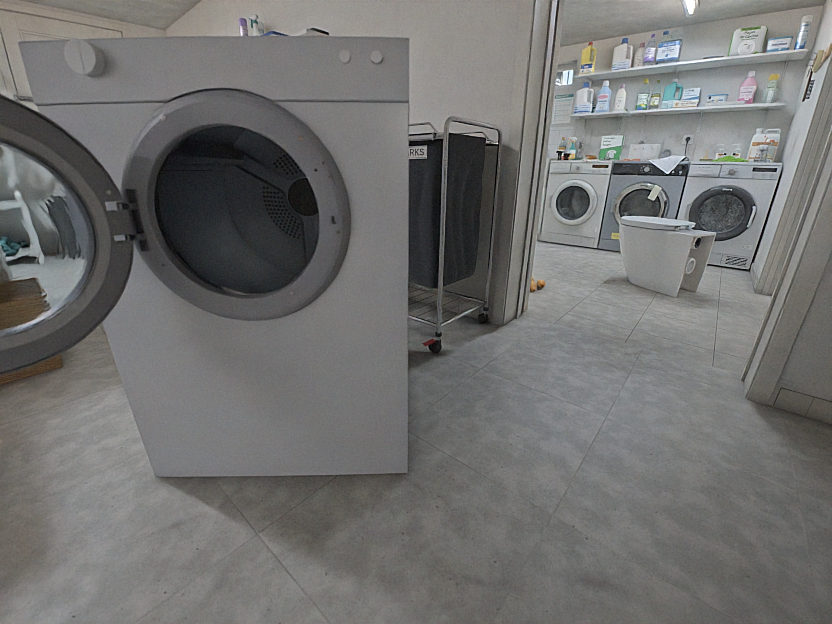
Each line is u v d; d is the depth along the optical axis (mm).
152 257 655
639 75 3435
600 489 849
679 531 742
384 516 781
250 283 1042
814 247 988
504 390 1245
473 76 1525
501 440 1010
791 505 793
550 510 796
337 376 786
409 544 721
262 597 621
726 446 981
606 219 3463
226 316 709
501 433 1038
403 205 661
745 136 3067
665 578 652
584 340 1623
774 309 1154
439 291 1410
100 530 728
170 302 707
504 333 1688
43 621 565
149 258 656
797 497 813
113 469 884
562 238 3791
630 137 3640
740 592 623
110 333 725
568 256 3280
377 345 763
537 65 1411
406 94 592
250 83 574
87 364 1371
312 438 844
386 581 652
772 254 2208
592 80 3692
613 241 3476
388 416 831
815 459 926
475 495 835
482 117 1550
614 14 2971
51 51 541
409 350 1519
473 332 1695
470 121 1285
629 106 3570
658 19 3022
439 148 1284
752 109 2948
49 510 765
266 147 1108
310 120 602
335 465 877
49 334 534
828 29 2126
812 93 2174
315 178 620
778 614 585
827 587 621
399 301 729
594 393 1229
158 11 2945
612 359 1457
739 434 1027
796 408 1108
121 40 542
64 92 563
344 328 745
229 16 2586
